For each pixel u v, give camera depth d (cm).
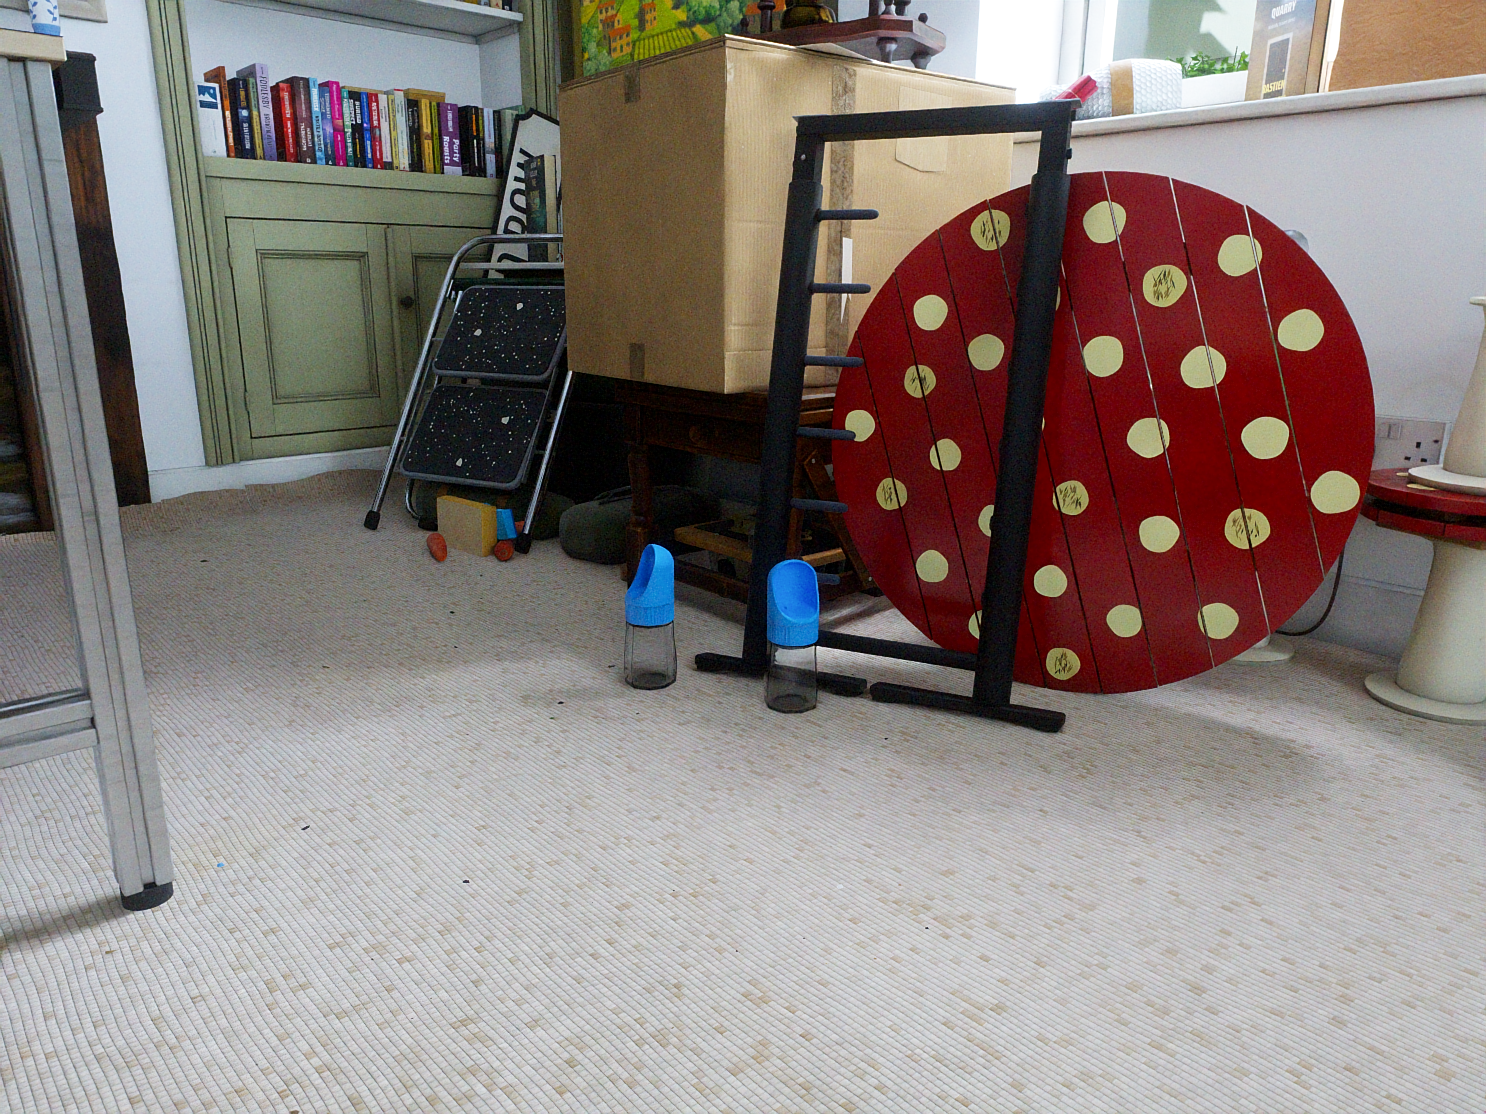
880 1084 78.6
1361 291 165.5
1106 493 146.8
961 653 145.1
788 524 156.3
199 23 273.1
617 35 288.7
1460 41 155.3
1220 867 108.2
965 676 160.1
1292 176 170.0
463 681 156.7
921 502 158.9
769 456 154.3
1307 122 167.1
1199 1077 79.6
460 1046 82.2
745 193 156.4
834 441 163.3
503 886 103.9
